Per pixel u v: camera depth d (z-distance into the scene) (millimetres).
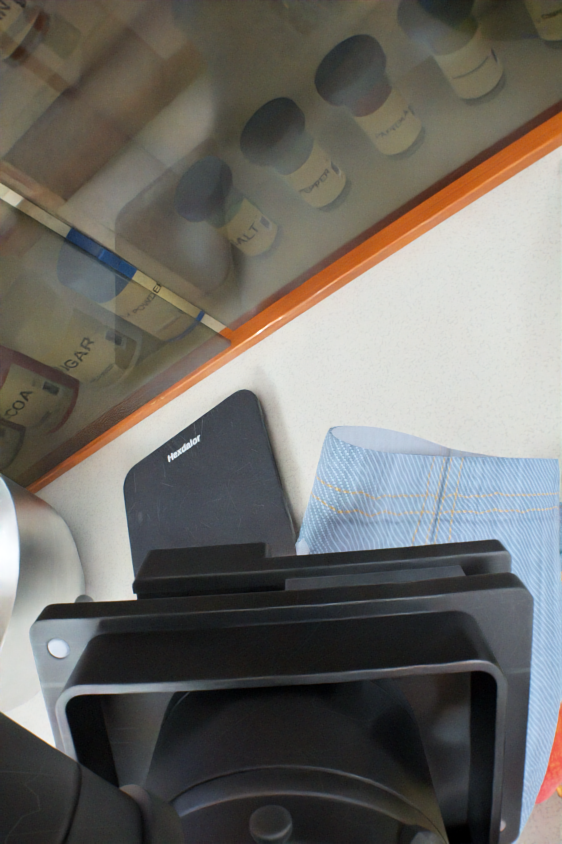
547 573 249
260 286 609
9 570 700
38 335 615
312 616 130
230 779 94
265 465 509
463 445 429
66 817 57
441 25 435
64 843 55
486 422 424
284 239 610
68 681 119
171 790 99
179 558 157
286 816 83
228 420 552
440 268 487
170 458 583
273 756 97
